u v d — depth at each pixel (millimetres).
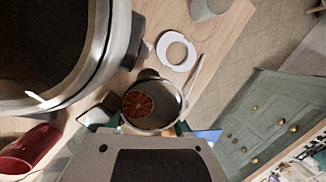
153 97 128
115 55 82
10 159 213
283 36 1270
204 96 1473
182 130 134
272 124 1033
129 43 116
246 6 225
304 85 913
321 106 785
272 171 1010
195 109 1558
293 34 1286
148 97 126
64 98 77
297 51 1376
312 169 971
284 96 1013
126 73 244
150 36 217
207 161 86
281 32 1237
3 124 240
